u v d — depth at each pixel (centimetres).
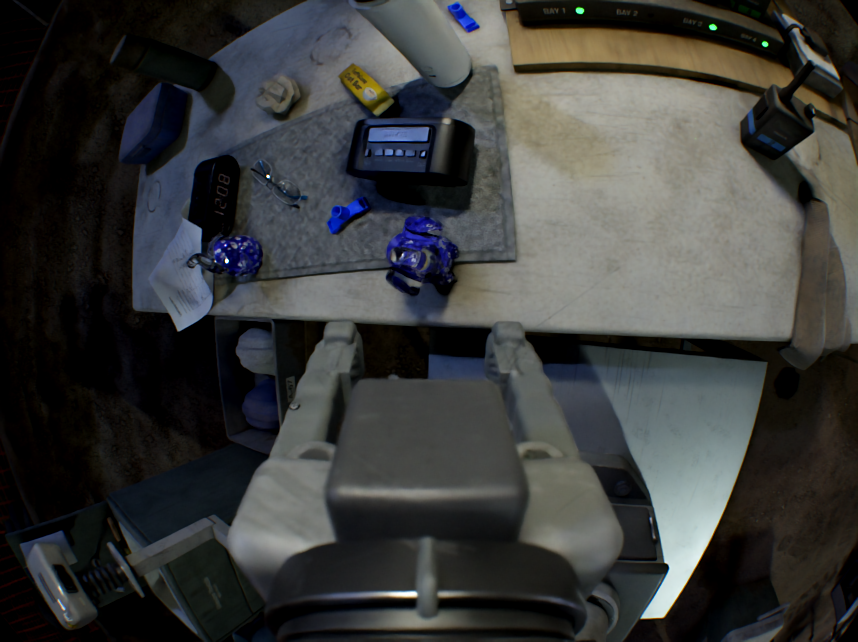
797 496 69.8
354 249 46.6
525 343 17.6
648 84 30.6
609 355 46.6
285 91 45.7
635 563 27.7
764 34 16.2
